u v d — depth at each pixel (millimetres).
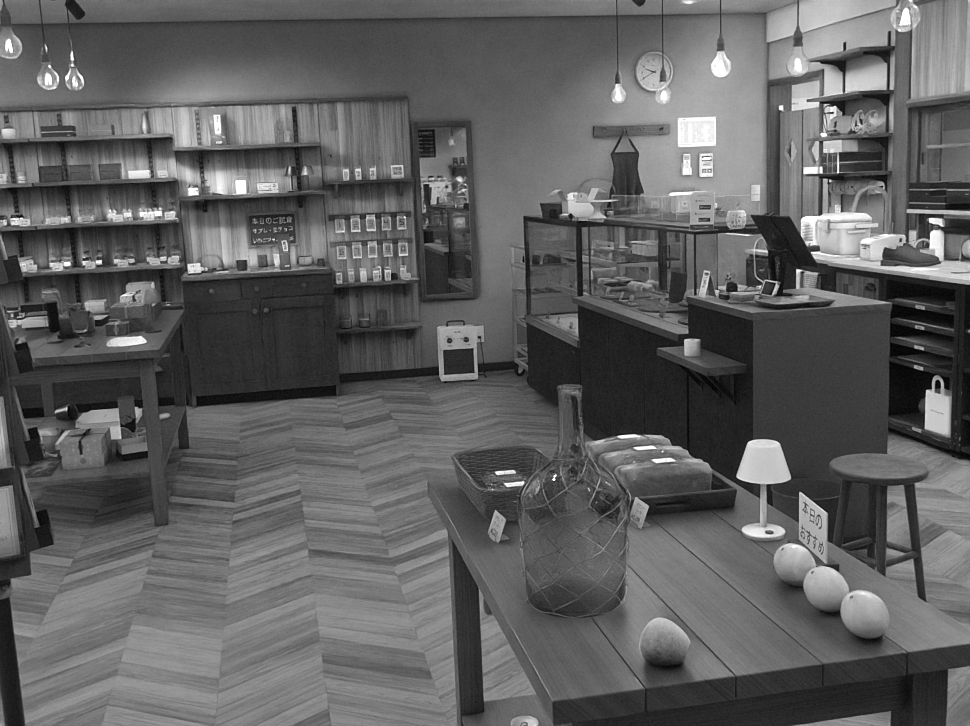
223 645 3305
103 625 3498
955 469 4835
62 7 6309
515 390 7059
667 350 4106
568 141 7665
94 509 4795
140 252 7186
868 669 1427
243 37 7121
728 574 1737
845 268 5848
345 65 7279
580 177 7724
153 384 4418
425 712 2833
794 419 3754
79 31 6918
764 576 1722
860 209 6798
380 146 7392
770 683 1401
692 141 7846
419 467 5262
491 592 1705
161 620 3519
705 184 7919
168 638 3374
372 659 3162
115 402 6938
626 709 1366
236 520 4546
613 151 7691
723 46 5068
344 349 7566
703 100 7814
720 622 1555
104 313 5463
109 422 5348
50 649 3330
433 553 4039
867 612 1448
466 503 2178
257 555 4102
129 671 3153
